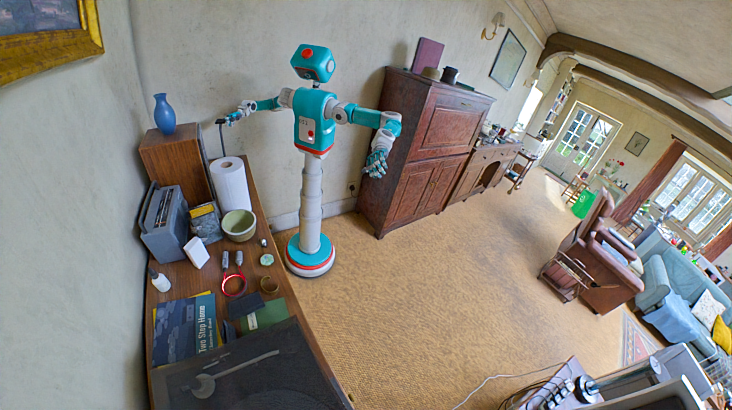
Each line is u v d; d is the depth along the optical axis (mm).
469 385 1039
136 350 330
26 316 103
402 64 1451
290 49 994
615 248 1773
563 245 2116
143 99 689
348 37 1120
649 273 1657
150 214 516
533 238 2441
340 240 1827
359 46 1194
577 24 1724
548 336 1354
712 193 2134
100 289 288
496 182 3162
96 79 347
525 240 2371
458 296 1587
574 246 1716
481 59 1888
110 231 381
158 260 523
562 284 1694
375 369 1067
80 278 238
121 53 469
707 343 784
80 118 294
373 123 801
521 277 1861
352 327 1254
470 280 1740
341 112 824
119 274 375
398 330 1292
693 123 1649
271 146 1287
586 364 1140
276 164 1388
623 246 1696
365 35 1165
